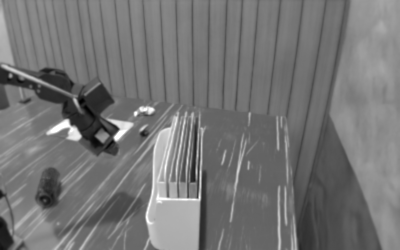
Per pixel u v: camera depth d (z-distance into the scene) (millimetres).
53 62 1790
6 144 1095
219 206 785
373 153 762
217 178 902
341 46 1219
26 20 1710
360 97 923
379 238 645
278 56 1332
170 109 1427
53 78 524
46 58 1798
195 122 843
